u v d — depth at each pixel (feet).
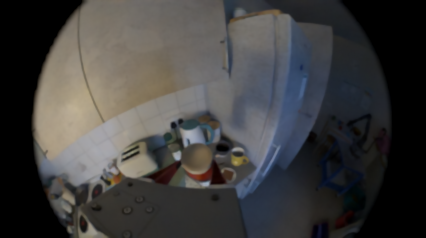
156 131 2.446
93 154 1.507
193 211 0.172
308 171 4.083
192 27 0.933
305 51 1.029
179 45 0.996
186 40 1.002
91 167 1.515
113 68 0.693
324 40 1.165
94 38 0.351
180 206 0.184
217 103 2.489
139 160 1.691
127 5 0.352
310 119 2.734
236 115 2.072
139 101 1.062
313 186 3.304
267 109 1.399
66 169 0.836
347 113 2.931
